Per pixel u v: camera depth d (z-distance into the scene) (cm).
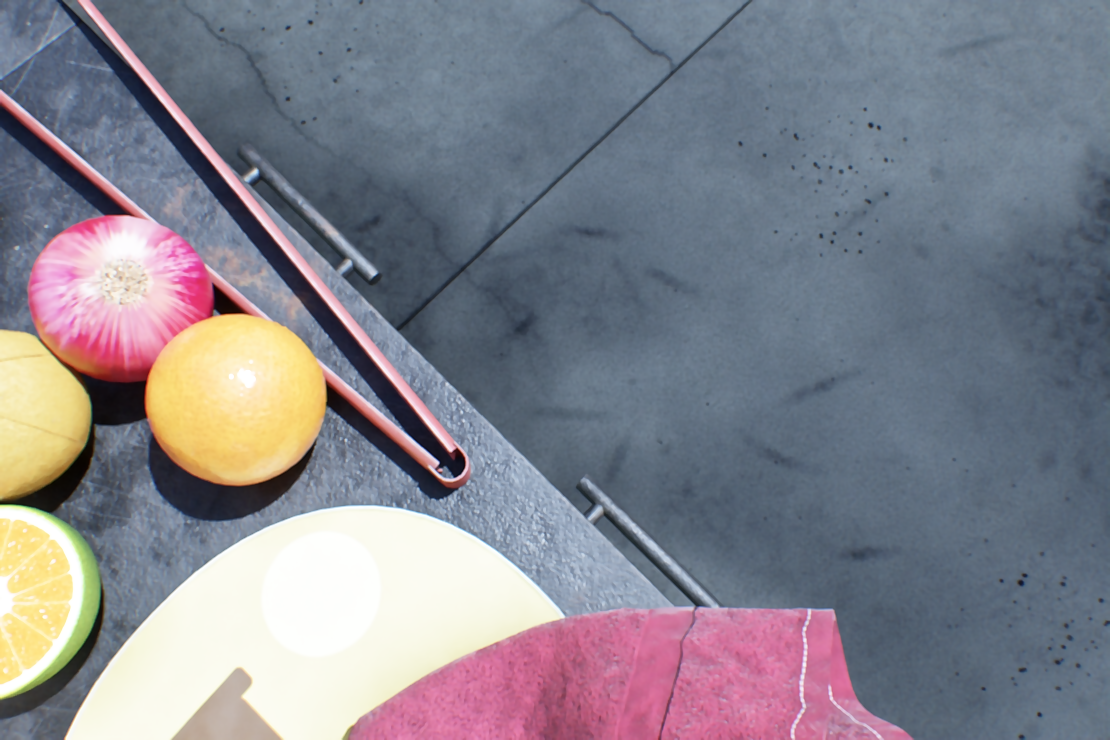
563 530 37.3
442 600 36.1
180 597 36.1
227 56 136.7
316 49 137.3
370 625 35.8
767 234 128.9
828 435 120.2
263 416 32.1
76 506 37.3
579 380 122.0
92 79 43.4
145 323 33.8
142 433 38.3
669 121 134.3
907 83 136.8
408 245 127.7
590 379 122.1
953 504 117.7
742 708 27.8
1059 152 133.6
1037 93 136.6
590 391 121.6
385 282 126.0
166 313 34.3
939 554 115.7
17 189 41.6
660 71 136.9
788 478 118.4
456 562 36.6
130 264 33.5
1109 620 113.5
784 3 140.9
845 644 112.2
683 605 113.4
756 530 116.3
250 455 32.6
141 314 33.7
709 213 129.8
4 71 43.5
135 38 137.5
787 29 139.5
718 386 122.0
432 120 133.8
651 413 120.8
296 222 128.6
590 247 128.0
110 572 36.5
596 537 37.2
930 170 132.4
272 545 36.8
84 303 32.9
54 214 41.3
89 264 33.1
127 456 38.0
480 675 33.5
